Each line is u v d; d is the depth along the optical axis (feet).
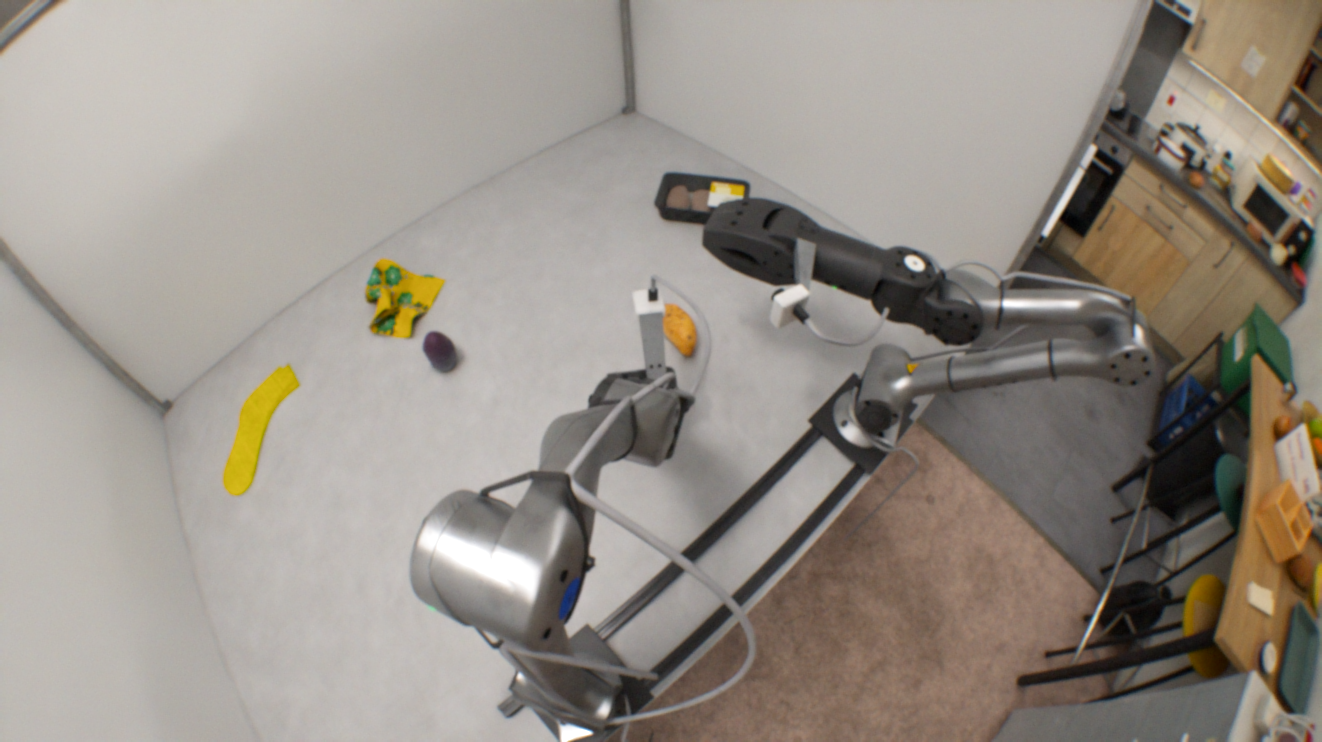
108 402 2.167
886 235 3.316
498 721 1.932
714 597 2.229
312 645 2.075
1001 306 1.587
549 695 1.018
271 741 1.770
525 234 3.587
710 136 4.049
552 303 3.209
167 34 1.575
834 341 1.601
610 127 4.381
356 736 1.844
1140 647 3.473
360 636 2.120
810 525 2.336
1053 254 7.574
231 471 2.584
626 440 1.177
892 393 2.156
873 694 4.330
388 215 3.567
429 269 3.448
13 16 1.190
